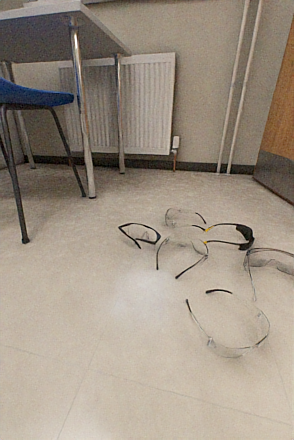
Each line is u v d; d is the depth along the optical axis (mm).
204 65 1312
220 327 438
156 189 1238
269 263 625
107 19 1323
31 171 1642
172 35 1283
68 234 781
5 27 846
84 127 939
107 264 625
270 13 1141
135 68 1324
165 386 342
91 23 811
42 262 633
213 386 342
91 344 406
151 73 1316
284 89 1098
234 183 1345
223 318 457
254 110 1356
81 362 376
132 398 328
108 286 545
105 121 1518
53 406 319
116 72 1256
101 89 1431
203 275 581
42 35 933
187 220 880
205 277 574
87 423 302
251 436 288
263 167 1285
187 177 1469
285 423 300
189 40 1275
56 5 719
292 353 389
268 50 1211
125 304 493
